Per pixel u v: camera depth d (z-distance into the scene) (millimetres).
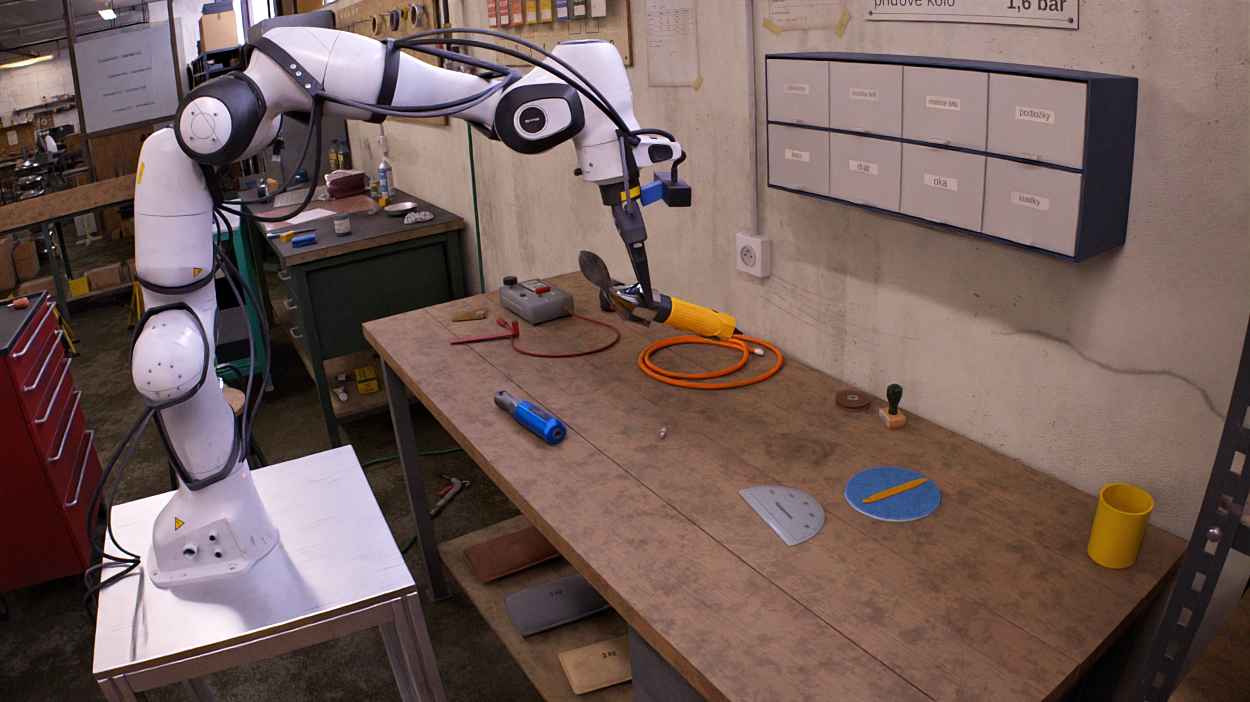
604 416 1507
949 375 1373
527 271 2872
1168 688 566
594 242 2387
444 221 3224
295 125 4629
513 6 2364
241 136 864
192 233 940
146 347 900
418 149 3649
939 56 1217
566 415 1519
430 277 3325
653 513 1201
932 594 973
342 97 910
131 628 935
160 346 904
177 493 1072
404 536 2683
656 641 968
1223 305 903
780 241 1681
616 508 1219
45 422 2171
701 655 912
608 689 1780
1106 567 969
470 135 2873
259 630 954
